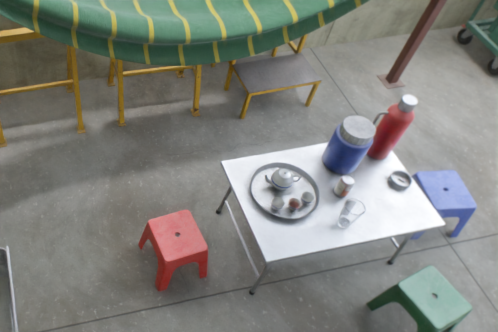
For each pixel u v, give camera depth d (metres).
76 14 2.469
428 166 3.200
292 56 3.453
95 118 3.413
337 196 2.509
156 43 2.659
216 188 3.073
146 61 2.743
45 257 2.775
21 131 3.333
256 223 2.407
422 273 2.455
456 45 3.937
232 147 3.273
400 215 2.445
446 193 2.748
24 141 3.281
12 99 3.512
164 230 2.583
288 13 2.774
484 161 3.231
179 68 3.358
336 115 3.460
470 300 2.656
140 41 2.627
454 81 3.685
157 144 3.280
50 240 2.840
